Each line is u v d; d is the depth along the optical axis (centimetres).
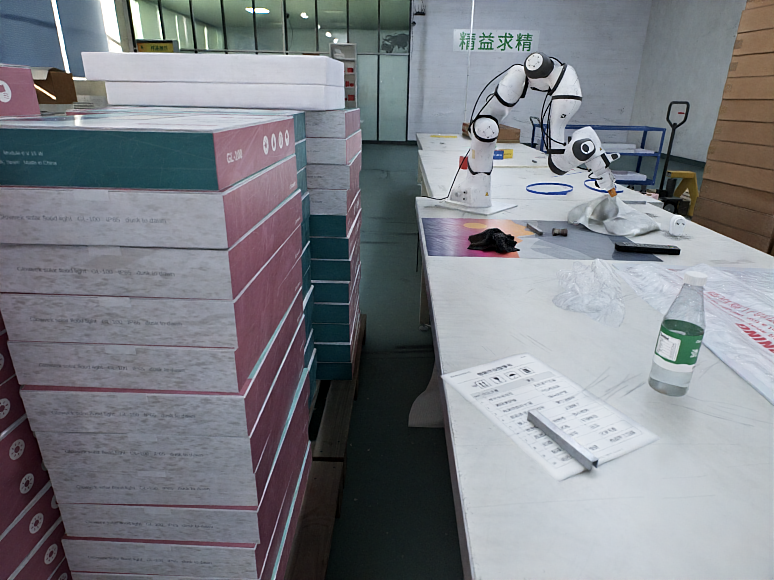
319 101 155.4
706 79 972.6
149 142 67.8
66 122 73.7
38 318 78.9
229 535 94.4
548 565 53.9
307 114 160.9
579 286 118.1
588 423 77.7
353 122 184.7
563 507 61.6
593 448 72.0
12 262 75.7
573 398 84.2
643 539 57.3
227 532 94.1
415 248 417.4
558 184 295.8
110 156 68.6
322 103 155.5
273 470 103.1
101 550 95.8
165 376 82.2
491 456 70.1
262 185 90.0
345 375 196.7
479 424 77.0
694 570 53.7
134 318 78.5
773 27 266.1
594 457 67.6
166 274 75.5
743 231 289.6
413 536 143.6
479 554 55.0
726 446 73.2
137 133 67.4
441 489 161.1
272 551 107.2
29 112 89.2
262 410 93.5
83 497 92.0
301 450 137.7
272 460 103.1
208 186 69.8
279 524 113.2
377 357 241.7
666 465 69.1
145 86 160.3
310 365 174.9
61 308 78.2
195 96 159.5
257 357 92.5
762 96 274.1
